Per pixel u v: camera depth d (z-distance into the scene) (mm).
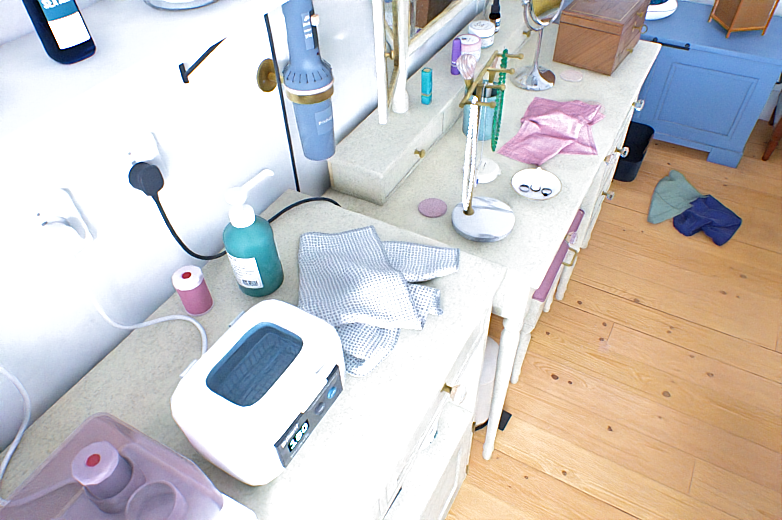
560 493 1445
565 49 1429
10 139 424
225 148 855
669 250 2045
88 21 567
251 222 743
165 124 739
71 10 481
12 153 428
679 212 2160
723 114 2263
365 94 1169
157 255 806
